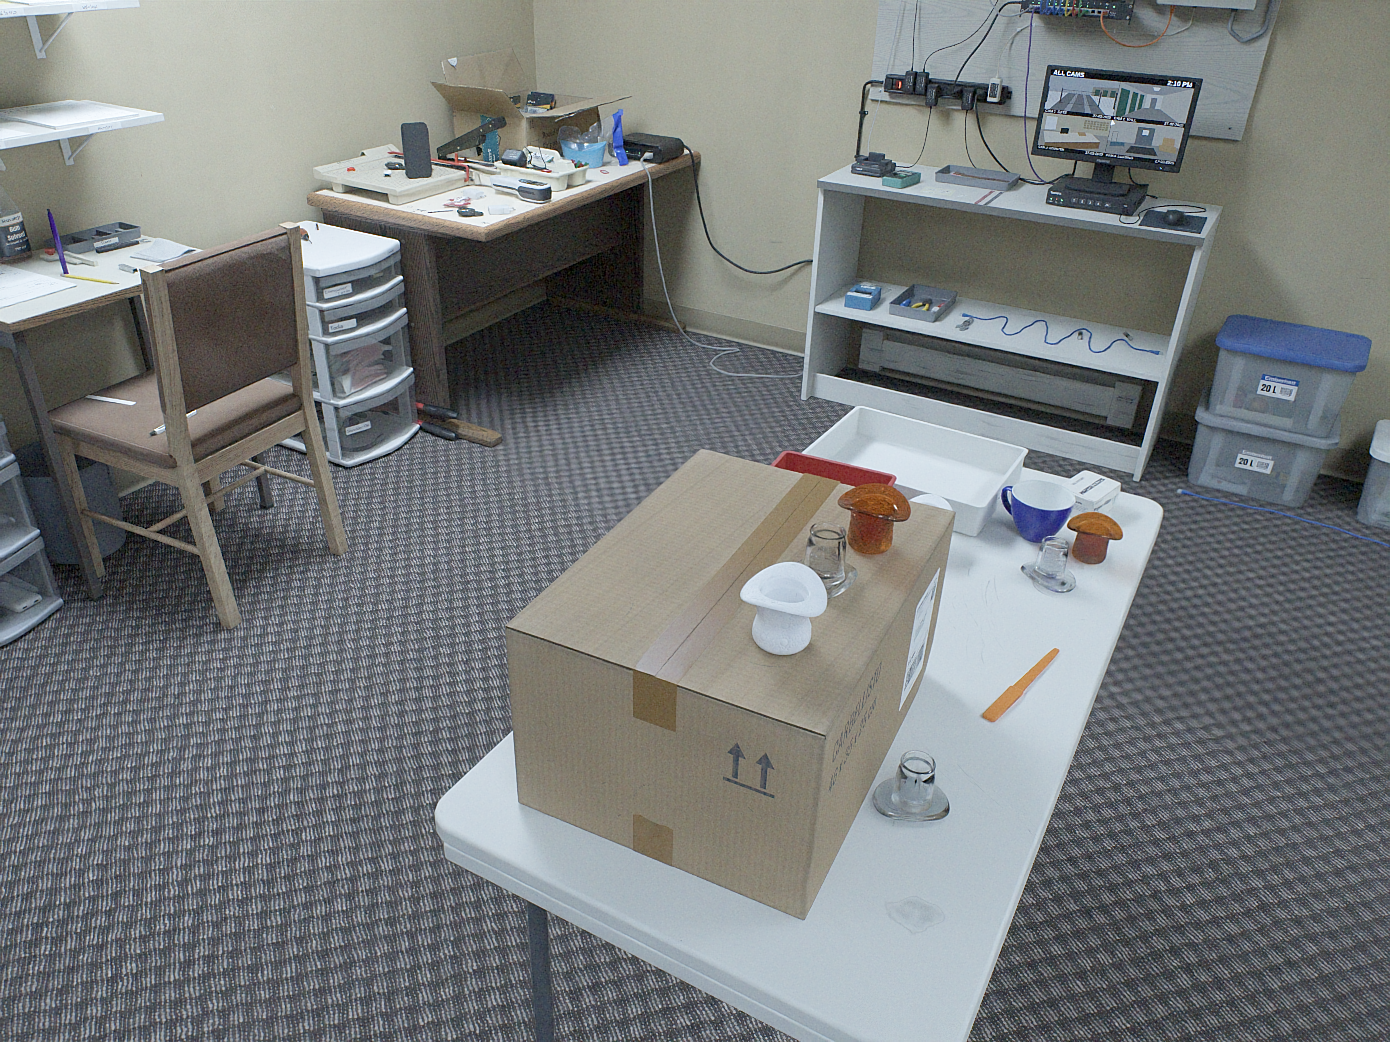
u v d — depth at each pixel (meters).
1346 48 3.091
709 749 1.050
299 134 3.496
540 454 3.582
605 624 1.110
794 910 1.100
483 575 2.956
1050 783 1.282
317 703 2.487
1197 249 3.137
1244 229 3.412
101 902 2.000
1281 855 2.168
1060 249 3.712
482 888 2.046
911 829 1.213
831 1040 1.019
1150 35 3.295
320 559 3.005
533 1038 1.786
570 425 3.777
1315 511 3.379
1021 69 3.511
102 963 1.891
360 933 1.954
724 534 1.268
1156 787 2.322
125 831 2.147
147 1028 1.788
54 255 2.783
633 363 4.273
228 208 3.340
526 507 3.280
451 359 4.261
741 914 1.108
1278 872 2.130
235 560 2.990
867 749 1.183
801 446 3.681
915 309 3.715
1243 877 2.117
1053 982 1.903
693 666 1.055
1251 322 3.398
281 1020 1.804
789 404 3.974
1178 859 2.151
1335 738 2.473
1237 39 3.170
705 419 3.846
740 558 1.223
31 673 2.556
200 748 2.352
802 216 4.128
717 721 1.028
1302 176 3.276
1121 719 2.509
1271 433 3.294
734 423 3.824
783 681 1.039
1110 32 3.343
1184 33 3.250
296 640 2.688
